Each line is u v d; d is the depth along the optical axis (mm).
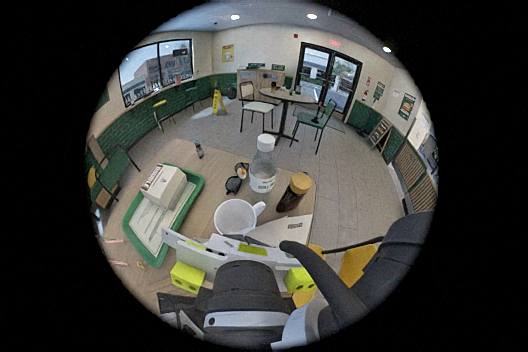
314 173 1457
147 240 207
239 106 2897
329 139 2097
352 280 205
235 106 2893
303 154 1691
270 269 83
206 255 79
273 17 1077
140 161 1392
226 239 116
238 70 2494
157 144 1707
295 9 583
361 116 2548
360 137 2496
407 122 1005
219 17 907
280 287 87
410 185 956
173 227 258
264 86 2685
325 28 1039
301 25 1275
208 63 2735
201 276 70
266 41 1983
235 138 1842
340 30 827
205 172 405
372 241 231
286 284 78
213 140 1786
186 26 850
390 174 1621
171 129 2068
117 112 920
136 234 203
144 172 375
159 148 1627
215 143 1735
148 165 404
